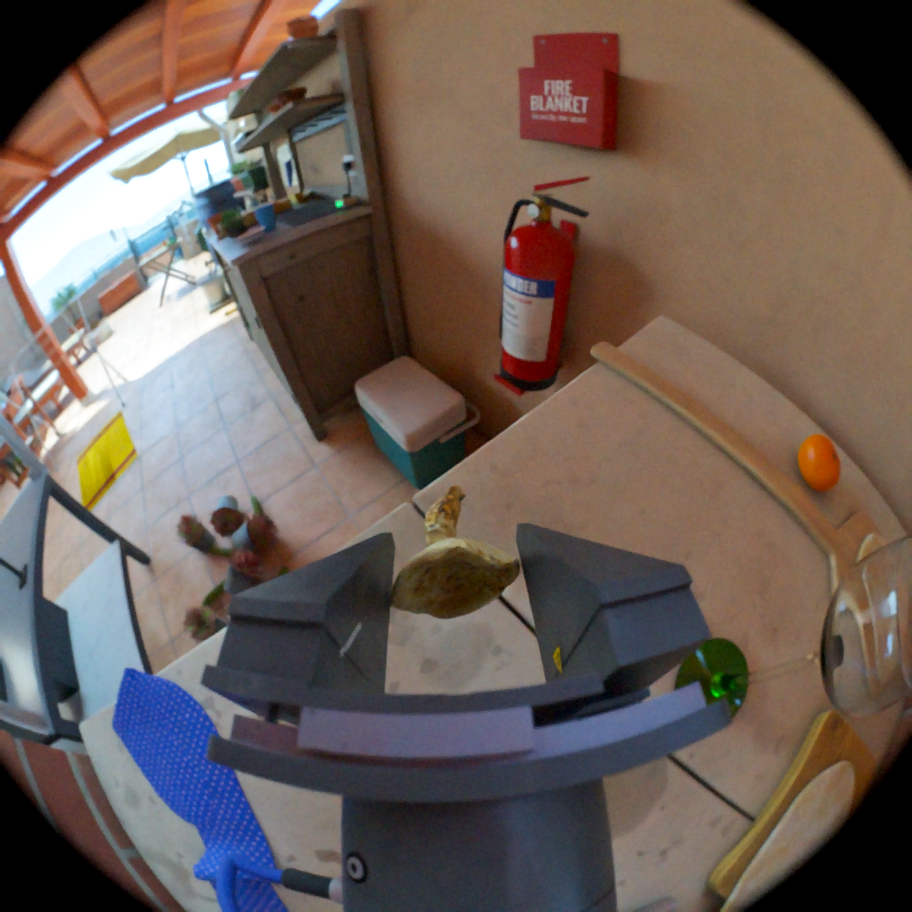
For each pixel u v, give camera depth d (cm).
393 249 117.7
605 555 8.7
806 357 34.2
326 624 6.5
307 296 110.4
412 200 91.8
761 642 16.9
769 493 24.9
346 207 98.5
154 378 211.3
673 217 41.8
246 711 17.5
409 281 123.1
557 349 74.3
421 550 25.4
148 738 13.8
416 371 123.6
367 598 10.1
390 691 19.1
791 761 8.7
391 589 14.1
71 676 52.8
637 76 25.3
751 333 42.1
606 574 7.2
